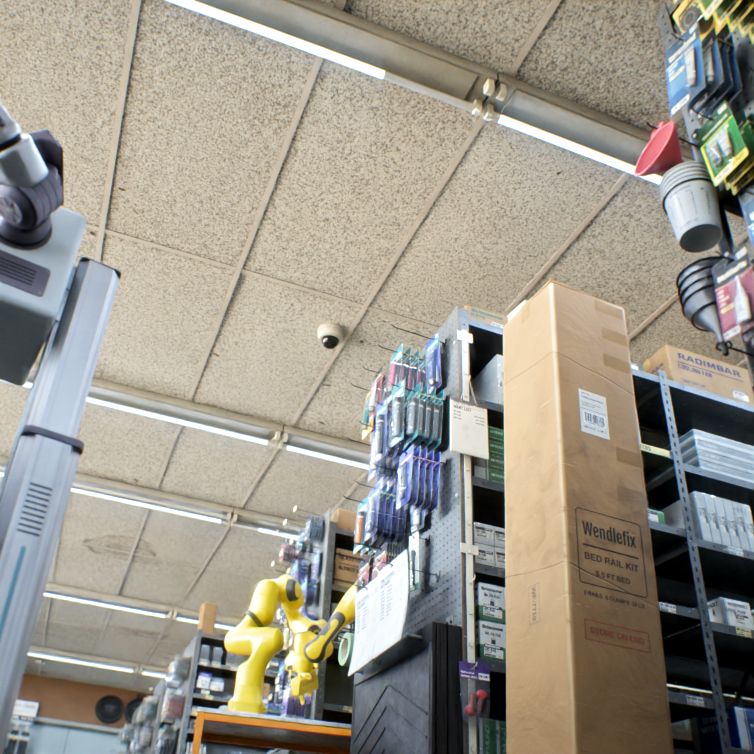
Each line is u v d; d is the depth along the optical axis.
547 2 2.371
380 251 3.341
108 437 4.890
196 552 6.394
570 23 2.422
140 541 6.294
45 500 1.363
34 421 1.438
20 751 10.078
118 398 4.390
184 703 6.509
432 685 2.134
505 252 3.282
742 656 2.856
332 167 2.979
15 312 1.441
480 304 3.575
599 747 1.789
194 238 3.356
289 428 4.593
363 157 2.928
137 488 5.419
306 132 2.852
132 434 4.835
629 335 3.674
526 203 3.049
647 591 2.062
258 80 2.681
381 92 2.687
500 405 2.699
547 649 1.962
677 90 1.768
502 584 2.499
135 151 2.980
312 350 3.969
